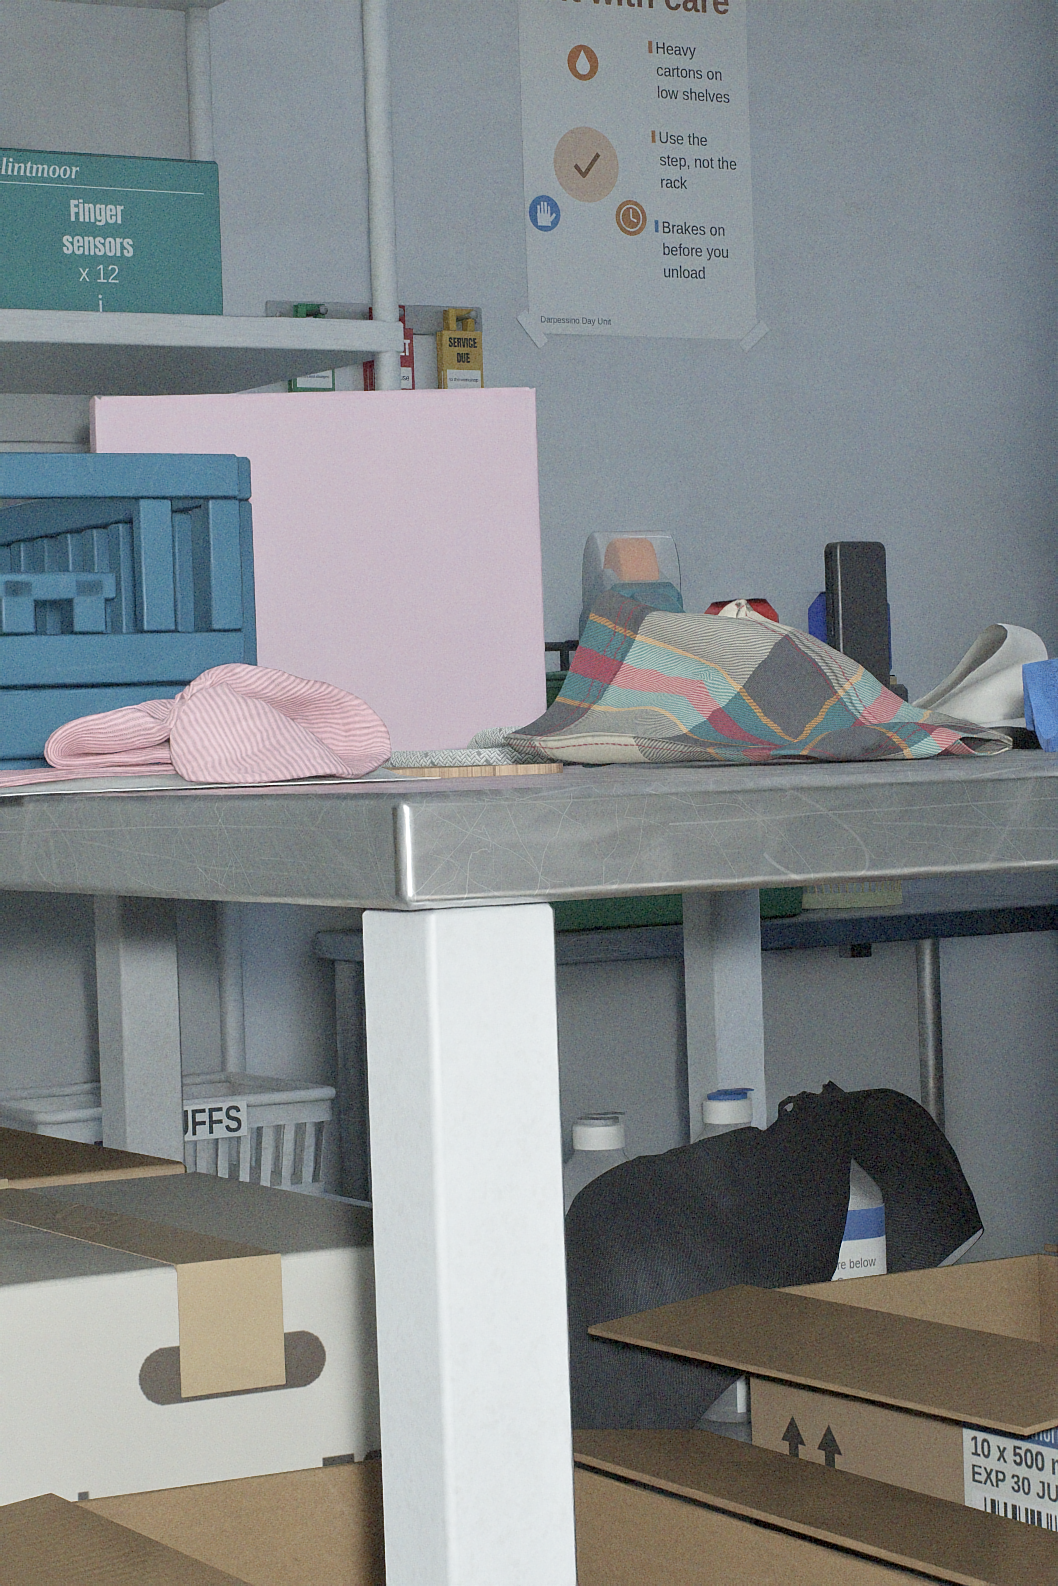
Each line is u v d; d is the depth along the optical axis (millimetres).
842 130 4150
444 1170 934
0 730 1724
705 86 4054
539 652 2058
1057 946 4298
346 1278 1524
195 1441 1488
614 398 3993
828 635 1652
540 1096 948
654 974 4014
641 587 2143
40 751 1733
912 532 4196
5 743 1725
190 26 3693
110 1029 2204
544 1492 948
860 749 1330
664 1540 1398
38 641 1733
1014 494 4271
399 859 914
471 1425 937
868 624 1655
